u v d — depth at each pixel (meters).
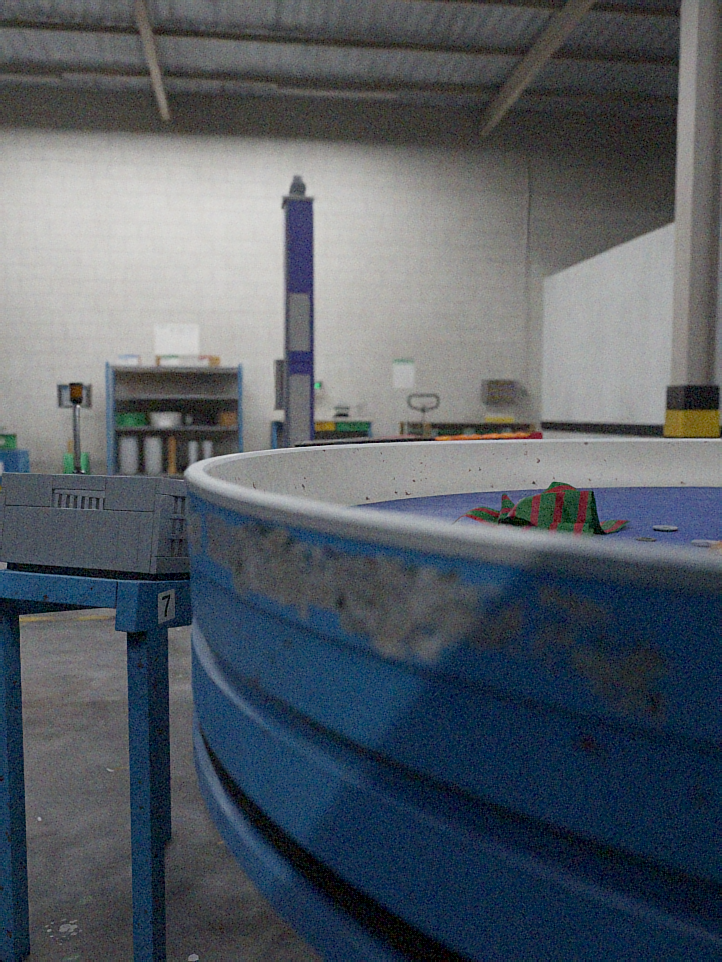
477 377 12.985
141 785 1.435
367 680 0.589
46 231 12.014
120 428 11.779
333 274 12.580
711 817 0.424
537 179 12.860
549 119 12.811
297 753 0.669
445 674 0.528
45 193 11.972
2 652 1.515
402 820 0.568
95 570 1.483
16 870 1.557
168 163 12.153
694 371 6.877
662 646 0.431
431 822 0.551
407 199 12.632
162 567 1.445
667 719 0.432
